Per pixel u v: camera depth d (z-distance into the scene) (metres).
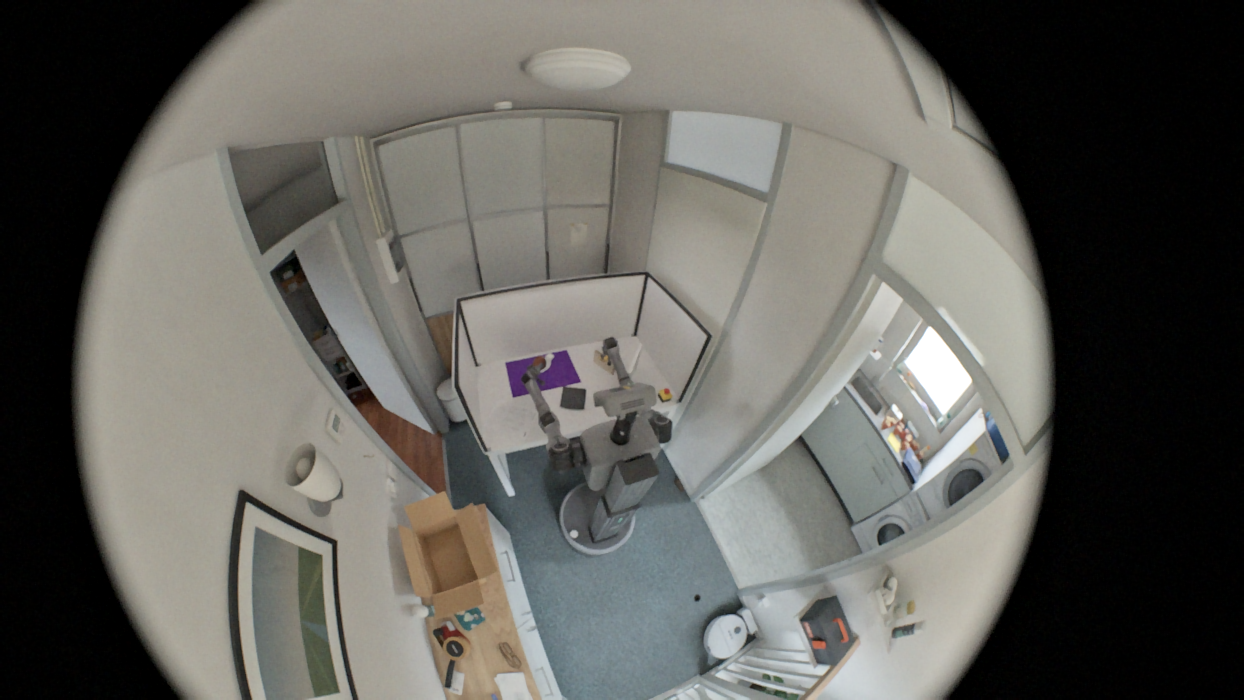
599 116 1.418
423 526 1.000
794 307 0.885
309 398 0.628
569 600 1.549
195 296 0.190
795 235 0.758
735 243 1.065
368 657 0.411
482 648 0.772
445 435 2.427
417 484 1.357
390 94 0.454
